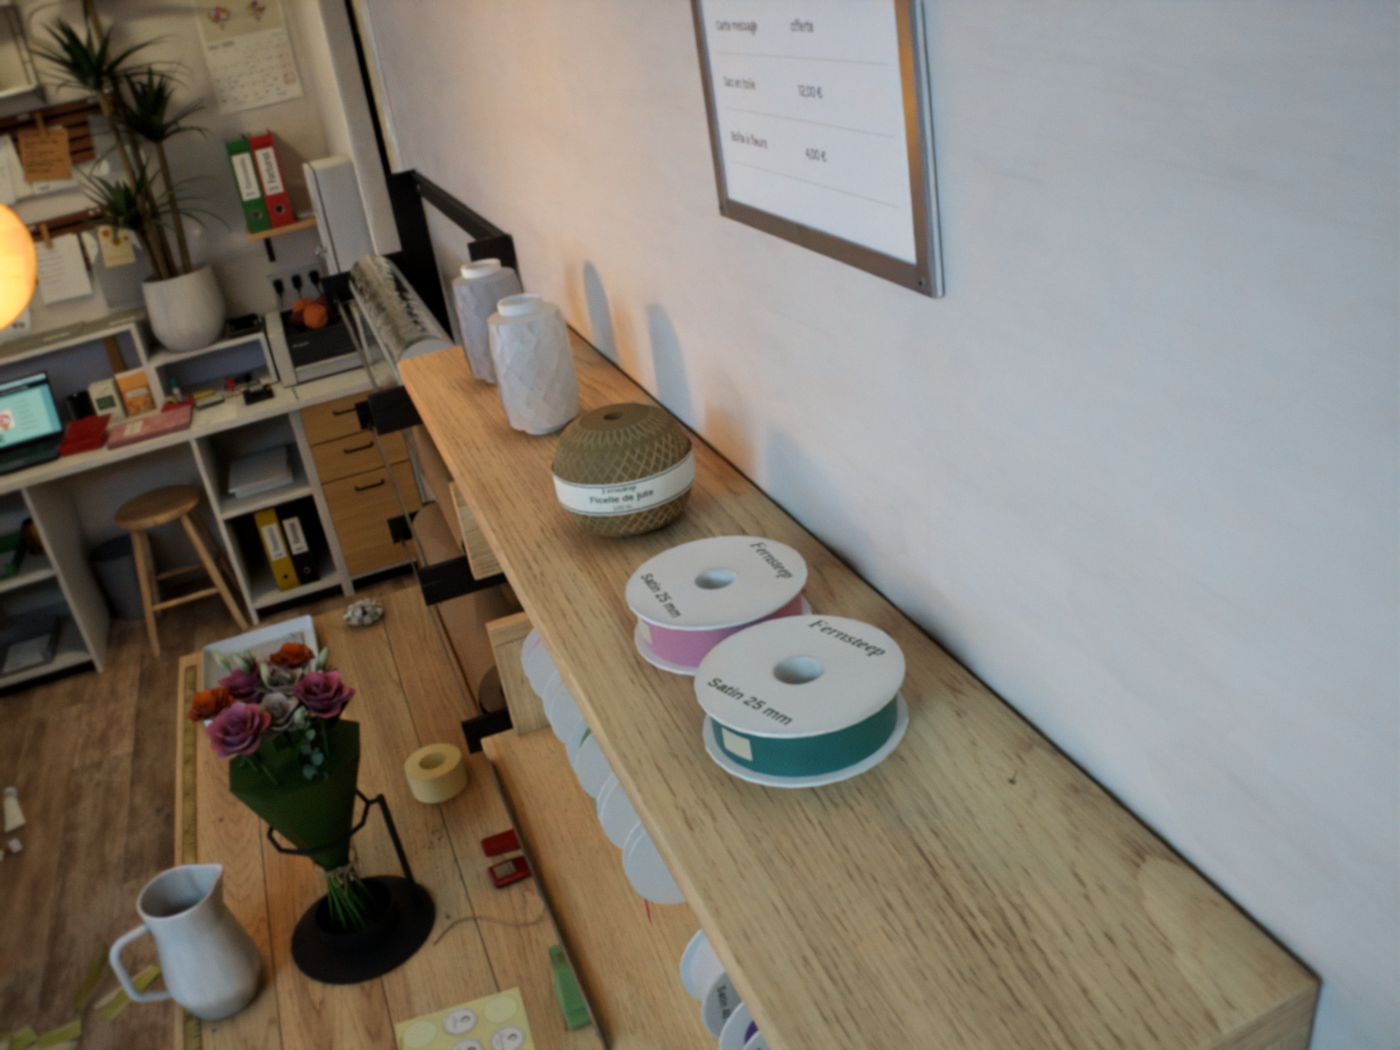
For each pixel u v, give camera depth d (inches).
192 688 51.72
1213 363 13.73
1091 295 15.56
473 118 52.90
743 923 17.25
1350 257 11.31
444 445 36.35
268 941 58.27
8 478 145.90
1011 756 19.71
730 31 23.39
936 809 18.84
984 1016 15.11
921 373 20.75
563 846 46.01
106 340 162.41
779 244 24.87
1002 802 18.74
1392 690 12.44
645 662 23.90
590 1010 37.71
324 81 134.39
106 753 140.93
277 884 62.11
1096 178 14.69
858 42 18.83
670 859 18.99
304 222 156.48
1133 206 14.20
